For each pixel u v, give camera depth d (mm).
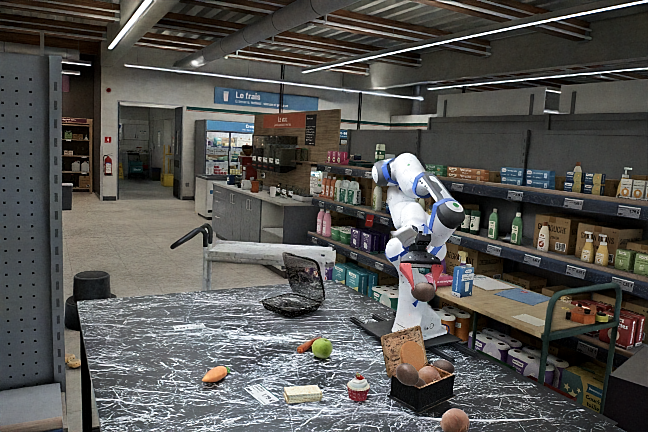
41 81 1371
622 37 7652
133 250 7108
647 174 2979
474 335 3321
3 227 1375
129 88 12166
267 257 3031
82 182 13415
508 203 3904
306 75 14320
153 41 11038
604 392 2528
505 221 3932
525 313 2516
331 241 5337
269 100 13877
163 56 12434
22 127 1365
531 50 9132
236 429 1333
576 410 1525
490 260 3825
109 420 1334
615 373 1983
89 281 4128
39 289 1440
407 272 1587
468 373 1755
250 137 13671
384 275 4992
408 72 12241
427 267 1628
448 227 1696
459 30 9312
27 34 11678
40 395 1387
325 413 1441
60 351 1488
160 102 12554
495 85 15997
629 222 3080
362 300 2540
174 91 12677
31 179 1398
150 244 7569
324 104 14714
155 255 6888
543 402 1568
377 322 2150
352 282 4899
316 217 6161
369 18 8622
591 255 2906
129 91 12175
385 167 2000
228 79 13284
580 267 2893
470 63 10459
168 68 10883
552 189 3203
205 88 13033
